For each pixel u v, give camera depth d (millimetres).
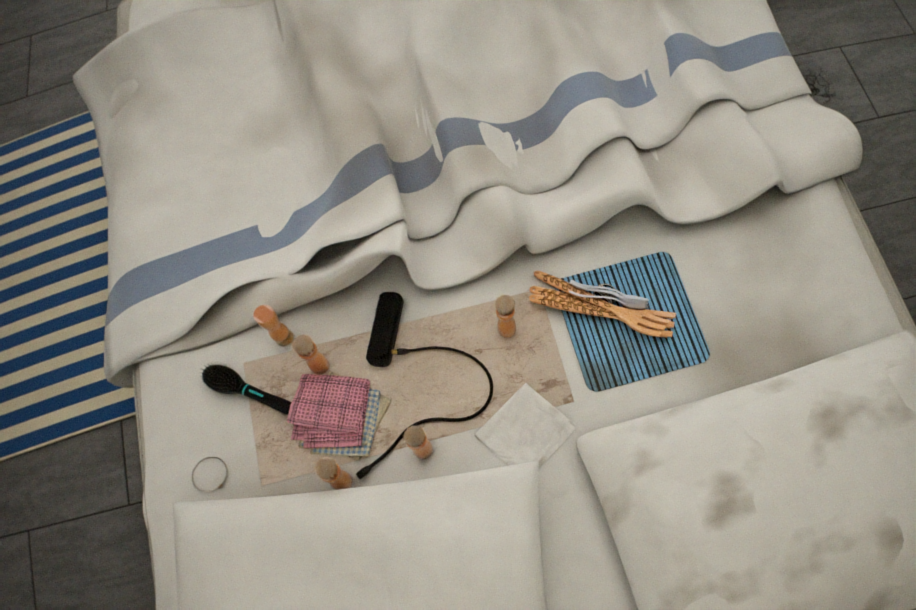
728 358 1483
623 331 1501
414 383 1465
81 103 2366
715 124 1580
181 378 1469
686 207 1582
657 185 1602
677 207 1580
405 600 1213
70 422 1973
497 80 1710
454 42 1662
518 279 1547
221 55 1740
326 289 1479
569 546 1353
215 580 1232
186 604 1236
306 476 1401
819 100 2350
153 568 1358
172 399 1452
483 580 1227
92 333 2066
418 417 1440
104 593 1822
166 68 1726
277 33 1724
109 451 1953
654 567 1271
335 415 1422
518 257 1565
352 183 1541
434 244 1566
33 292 2113
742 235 1581
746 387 1407
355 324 1511
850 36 2447
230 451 1419
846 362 1411
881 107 2342
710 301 1527
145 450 1429
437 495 1293
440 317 1515
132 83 1714
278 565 1240
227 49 1745
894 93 2363
